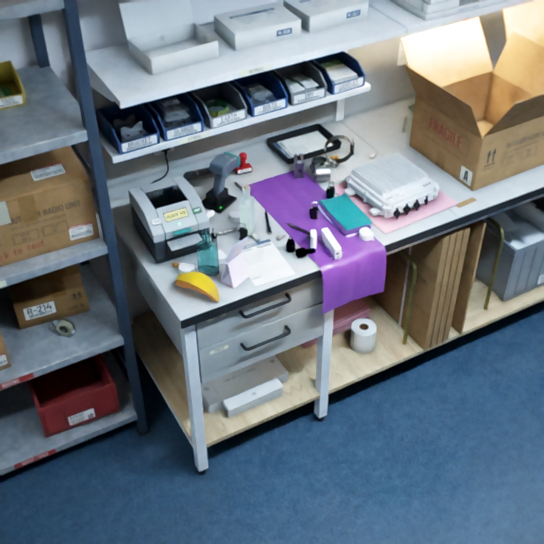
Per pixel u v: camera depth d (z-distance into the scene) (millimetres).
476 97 3284
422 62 3106
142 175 3103
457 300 3334
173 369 3272
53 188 2441
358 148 3238
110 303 3021
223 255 2694
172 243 2638
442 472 3086
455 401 3355
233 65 2584
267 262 2692
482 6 2910
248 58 2621
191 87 2505
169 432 3251
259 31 2659
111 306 3009
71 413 3054
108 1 2680
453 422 3270
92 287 3093
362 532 2894
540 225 3657
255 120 2932
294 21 2695
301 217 2882
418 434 3226
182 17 2681
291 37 2730
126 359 2963
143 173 3100
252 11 2761
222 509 2974
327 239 2720
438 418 3287
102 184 2453
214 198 2899
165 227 2626
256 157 3196
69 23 2109
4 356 2736
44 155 2574
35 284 2916
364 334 3263
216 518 2946
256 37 2668
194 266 2652
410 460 3131
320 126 3329
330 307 2775
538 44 3068
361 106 3448
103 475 3096
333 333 3402
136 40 2631
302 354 3327
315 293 2775
